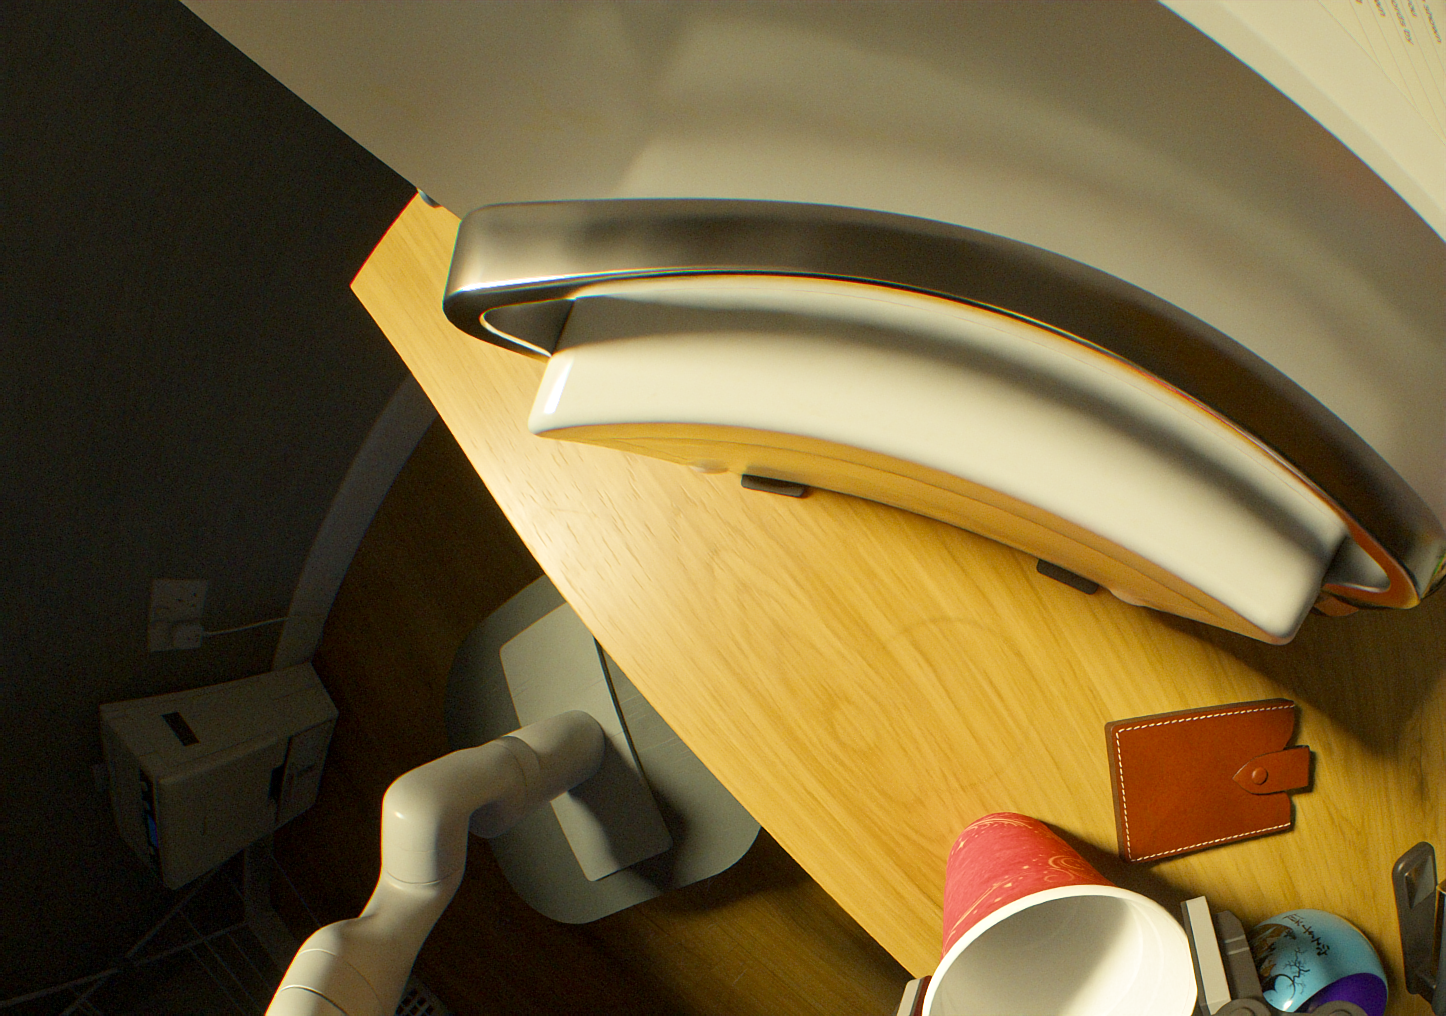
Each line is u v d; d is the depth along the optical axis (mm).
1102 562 107
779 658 158
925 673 177
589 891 551
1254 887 274
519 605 320
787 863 910
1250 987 109
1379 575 72
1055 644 182
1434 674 222
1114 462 65
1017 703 192
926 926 238
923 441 58
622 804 503
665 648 141
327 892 447
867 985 1107
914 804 205
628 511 105
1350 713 227
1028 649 181
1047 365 51
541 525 90
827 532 137
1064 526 80
